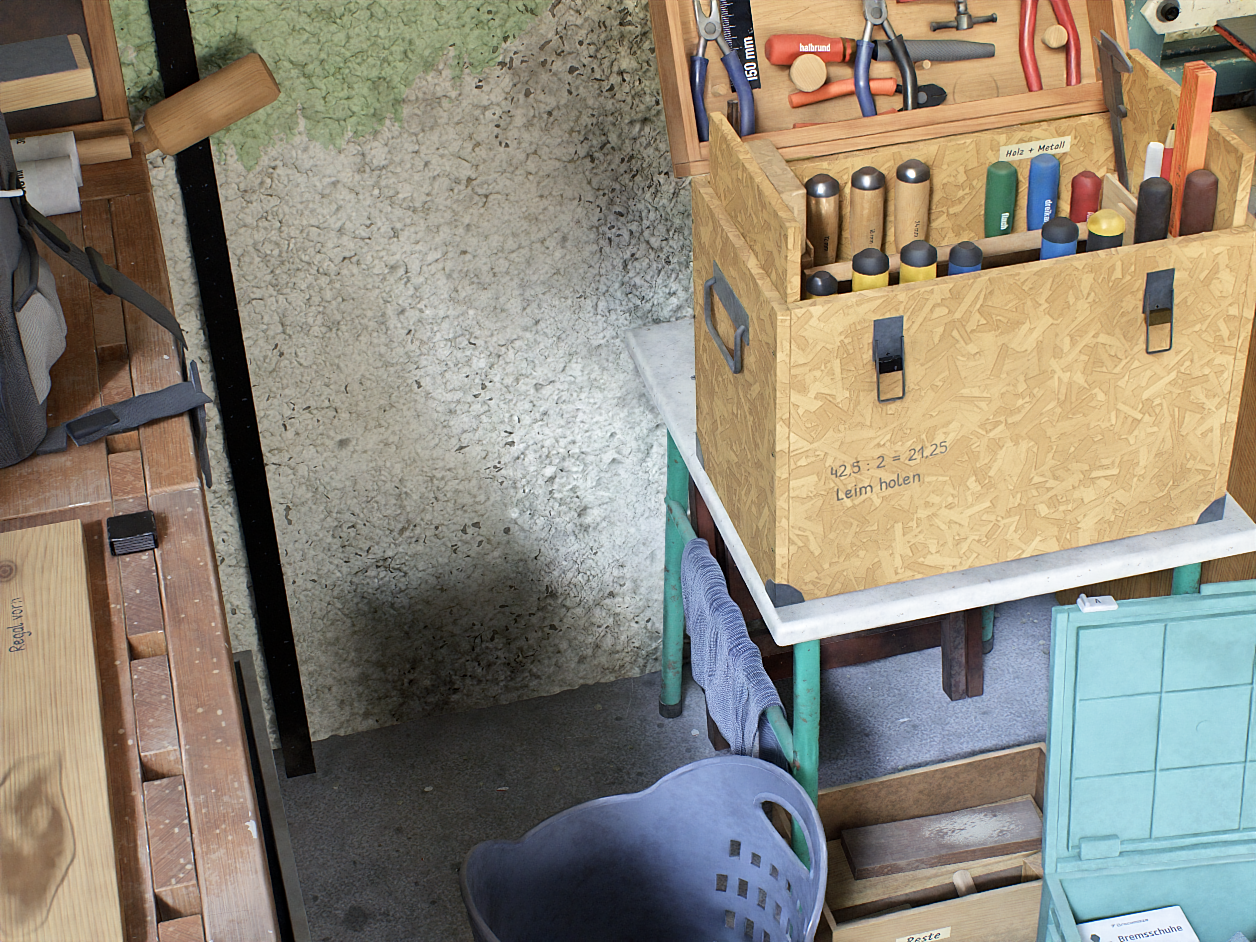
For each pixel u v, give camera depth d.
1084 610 1.949
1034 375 1.777
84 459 1.523
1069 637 1.980
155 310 1.619
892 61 1.952
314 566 2.393
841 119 1.948
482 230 2.208
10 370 1.471
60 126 1.920
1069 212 1.959
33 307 1.480
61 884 1.152
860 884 2.283
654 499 2.464
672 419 2.112
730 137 1.779
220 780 1.243
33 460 1.524
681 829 2.027
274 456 2.297
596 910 2.069
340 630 2.454
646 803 2.017
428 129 2.128
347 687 2.504
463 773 2.482
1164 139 1.852
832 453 1.768
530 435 2.370
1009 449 1.816
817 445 1.759
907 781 2.329
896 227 1.912
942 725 2.519
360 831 2.410
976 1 1.963
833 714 2.542
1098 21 1.967
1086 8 1.986
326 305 2.210
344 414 2.290
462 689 2.553
